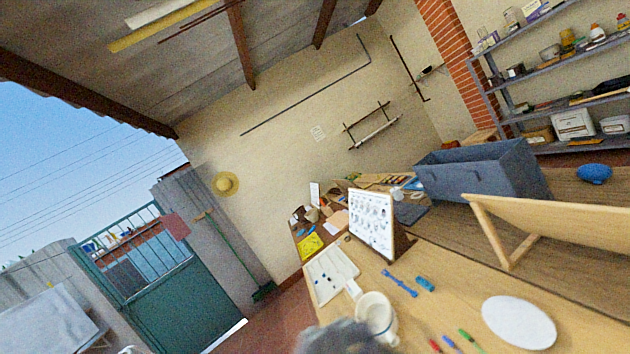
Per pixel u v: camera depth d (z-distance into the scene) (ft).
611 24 4.233
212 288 7.144
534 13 4.912
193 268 7.003
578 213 1.085
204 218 6.983
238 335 6.843
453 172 2.378
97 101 3.715
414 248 2.544
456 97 7.890
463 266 1.952
